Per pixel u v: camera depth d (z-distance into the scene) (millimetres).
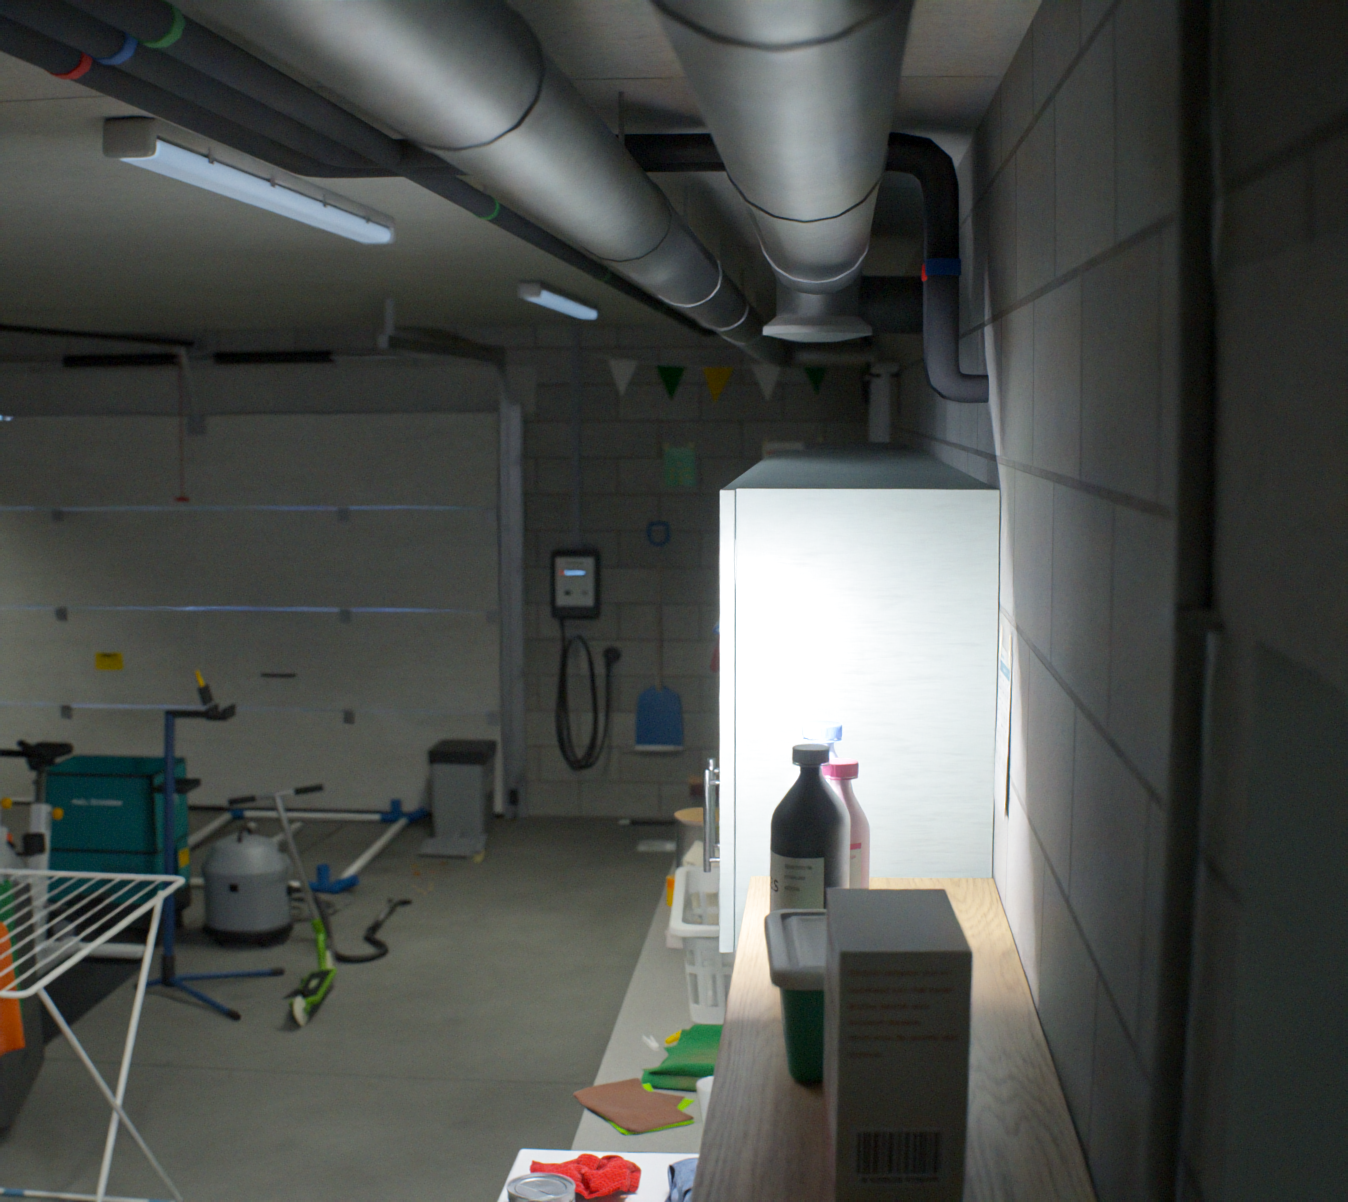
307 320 8786
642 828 9611
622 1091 3477
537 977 7051
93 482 9814
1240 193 964
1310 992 958
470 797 9283
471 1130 5497
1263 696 943
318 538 9763
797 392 9580
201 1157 5235
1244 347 944
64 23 1615
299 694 9860
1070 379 1696
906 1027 1390
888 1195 1405
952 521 2416
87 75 1866
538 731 9858
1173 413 1173
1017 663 2182
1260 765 947
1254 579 923
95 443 9790
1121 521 1392
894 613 2434
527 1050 6223
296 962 7206
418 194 3650
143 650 9893
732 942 2497
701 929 3858
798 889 1935
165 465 9777
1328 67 777
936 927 1449
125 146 2589
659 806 9858
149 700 9921
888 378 5960
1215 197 1030
